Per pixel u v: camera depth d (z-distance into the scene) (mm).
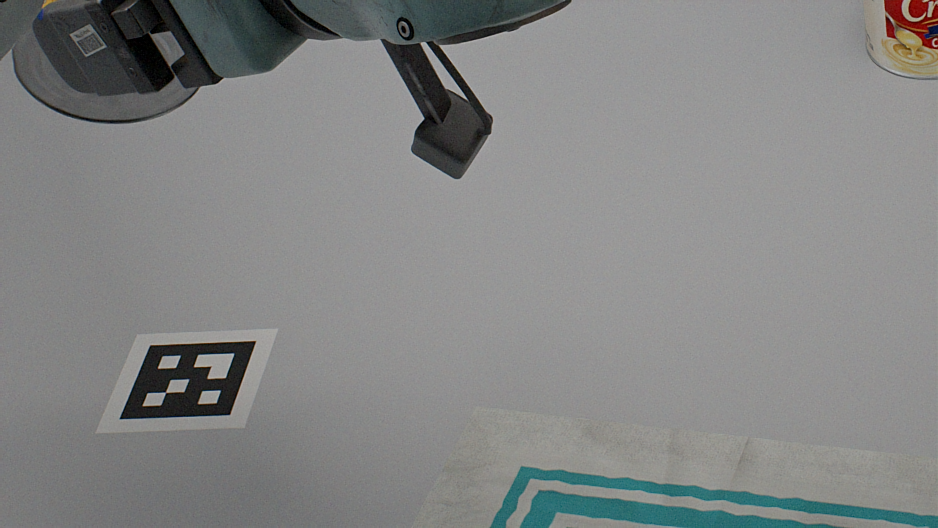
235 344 1143
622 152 1255
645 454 1040
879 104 1269
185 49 830
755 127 1262
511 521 1010
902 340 1091
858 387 1065
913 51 1278
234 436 1083
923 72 1283
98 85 859
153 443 1085
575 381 1091
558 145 1268
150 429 1094
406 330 1139
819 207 1191
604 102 1301
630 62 1335
